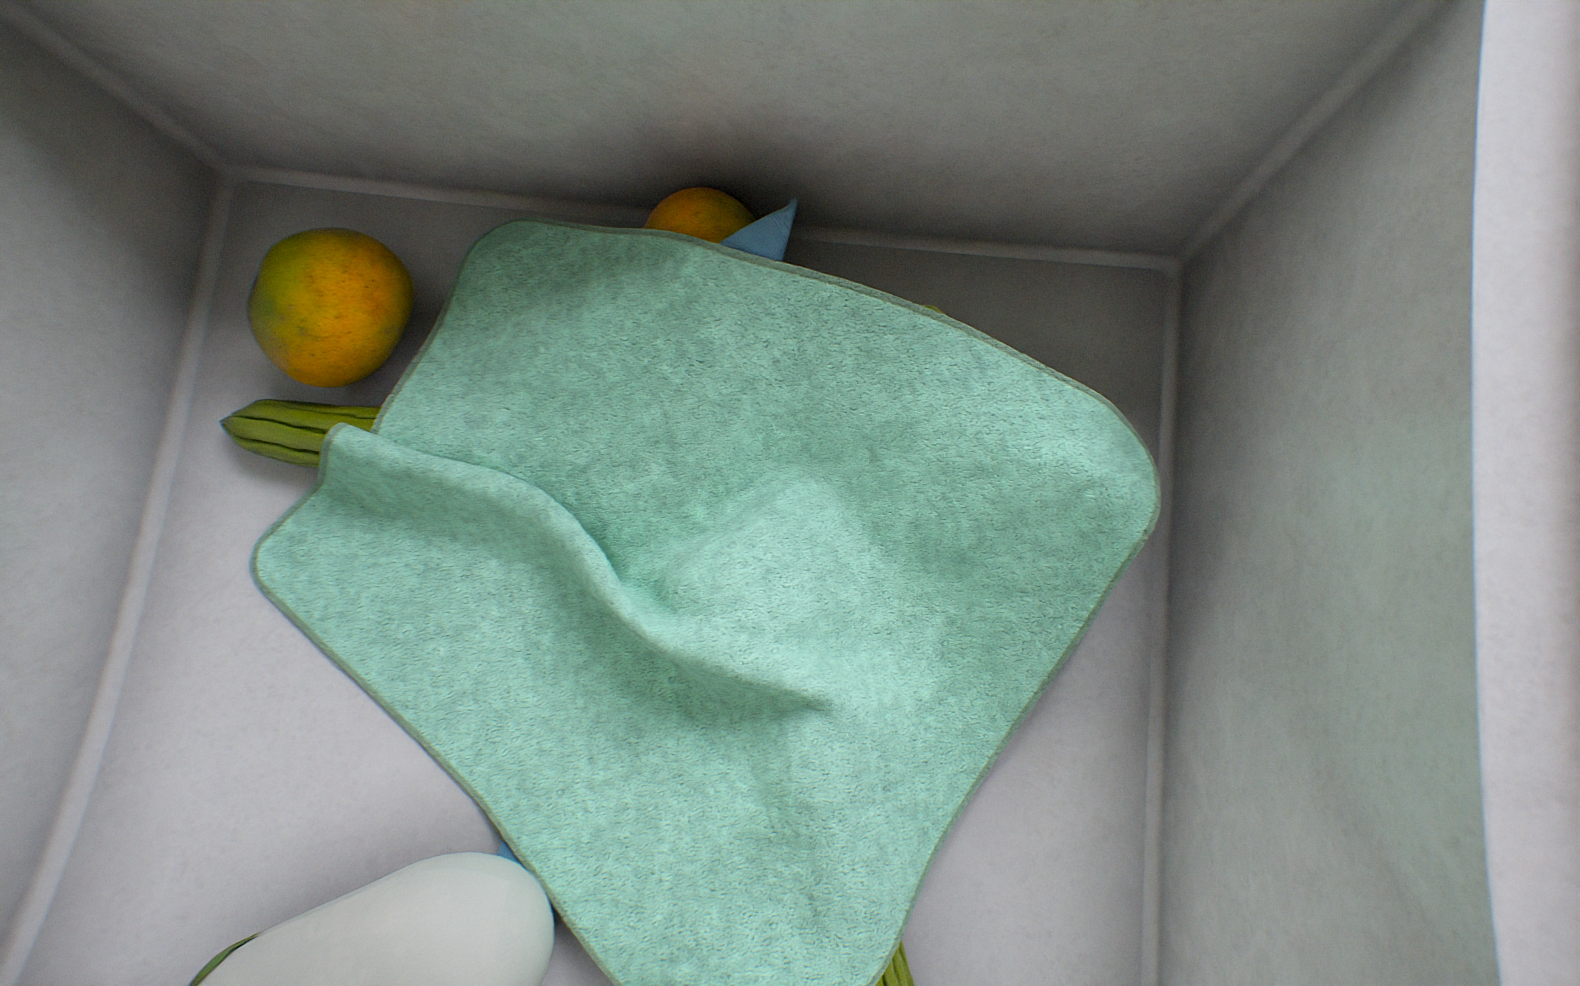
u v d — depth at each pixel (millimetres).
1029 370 415
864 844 418
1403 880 285
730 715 451
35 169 428
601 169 485
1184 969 430
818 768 413
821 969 420
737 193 494
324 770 480
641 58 388
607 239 470
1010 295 519
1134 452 418
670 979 425
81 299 450
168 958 467
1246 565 404
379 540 495
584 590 480
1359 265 341
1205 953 410
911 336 422
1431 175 306
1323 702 335
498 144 472
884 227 515
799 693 414
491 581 492
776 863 423
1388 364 316
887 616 452
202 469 505
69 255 443
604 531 476
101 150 456
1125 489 404
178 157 499
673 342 442
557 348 457
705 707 457
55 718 462
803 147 442
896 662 451
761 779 431
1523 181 284
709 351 436
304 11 385
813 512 446
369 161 506
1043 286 520
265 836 475
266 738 483
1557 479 269
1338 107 368
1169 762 467
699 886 433
